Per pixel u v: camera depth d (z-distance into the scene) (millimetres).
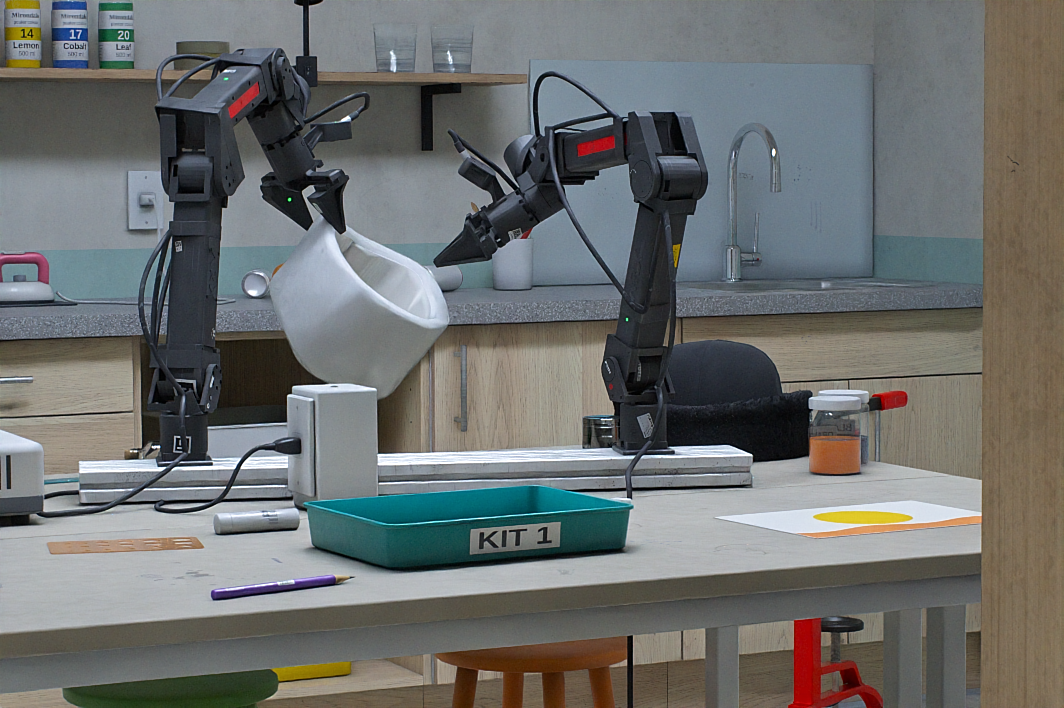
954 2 5829
